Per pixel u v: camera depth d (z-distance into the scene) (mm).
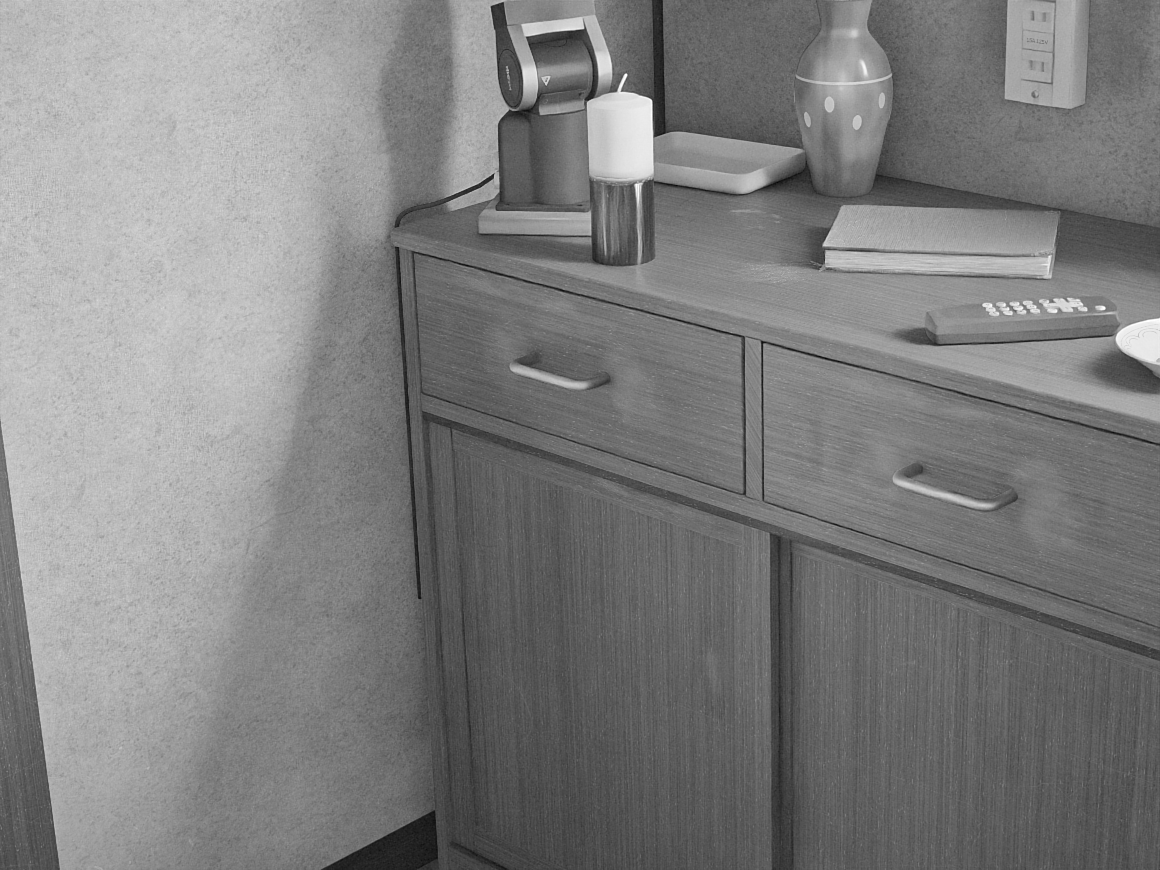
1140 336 1788
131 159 2048
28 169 1974
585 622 2200
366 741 2430
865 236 2046
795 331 1885
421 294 2217
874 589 1953
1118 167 2147
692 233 2158
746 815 2111
